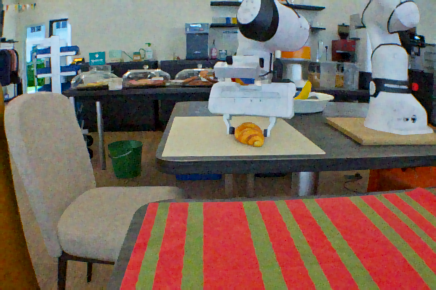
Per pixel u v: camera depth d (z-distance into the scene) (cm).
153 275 31.9
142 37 471.6
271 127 80.7
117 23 465.0
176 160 69.2
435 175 144.1
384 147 77.7
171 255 35.5
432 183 133.9
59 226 100.7
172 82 260.0
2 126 91.7
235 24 447.9
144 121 451.9
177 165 69.3
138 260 34.4
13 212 95.2
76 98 223.9
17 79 848.1
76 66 311.4
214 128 97.2
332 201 48.4
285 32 71.0
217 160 69.4
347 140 84.5
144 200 120.4
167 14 465.0
